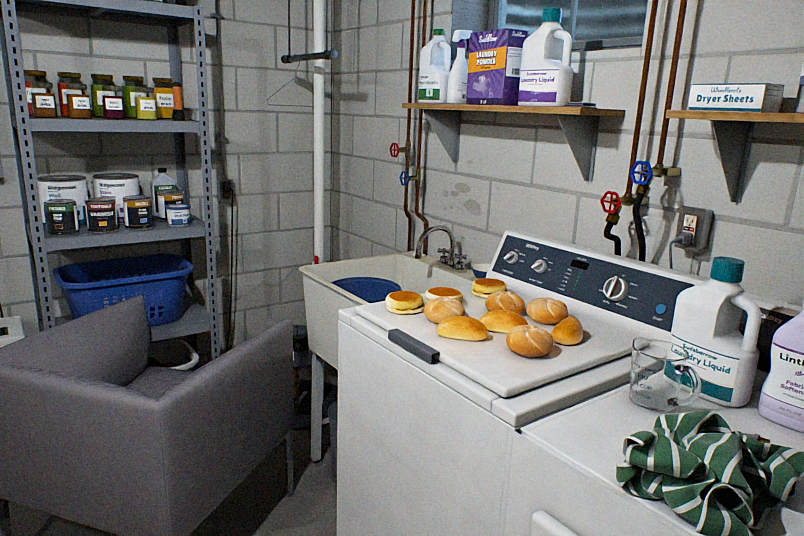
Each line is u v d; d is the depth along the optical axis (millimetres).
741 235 1481
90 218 2226
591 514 932
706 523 769
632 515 868
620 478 884
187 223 2442
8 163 2322
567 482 965
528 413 1126
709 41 1486
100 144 2498
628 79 1681
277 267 3126
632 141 1696
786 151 1376
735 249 1497
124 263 2613
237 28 2717
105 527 1611
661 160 1551
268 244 3062
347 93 2943
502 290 1708
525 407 1132
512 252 1861
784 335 1077
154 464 1492
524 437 1035
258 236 3019
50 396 1561
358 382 1591
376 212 2860
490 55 1894
